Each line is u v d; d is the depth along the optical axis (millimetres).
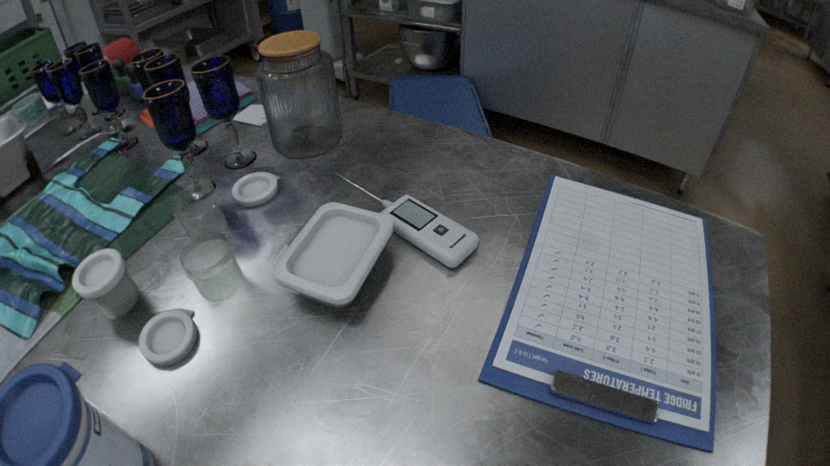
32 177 610
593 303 403
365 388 354
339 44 2547
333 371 366
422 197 531
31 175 607
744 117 2416
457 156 592
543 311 400
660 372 344
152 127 697
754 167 1995
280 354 378
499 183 548
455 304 415
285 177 569
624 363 354
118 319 402
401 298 422
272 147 624
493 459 306
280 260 410
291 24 3097
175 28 2838
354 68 2327
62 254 467
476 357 373
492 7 1691
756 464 273
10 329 377
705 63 1359
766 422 298
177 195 549
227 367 367
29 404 209
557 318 393
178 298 424
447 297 422
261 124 668
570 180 543
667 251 449
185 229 501
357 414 337
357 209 460
